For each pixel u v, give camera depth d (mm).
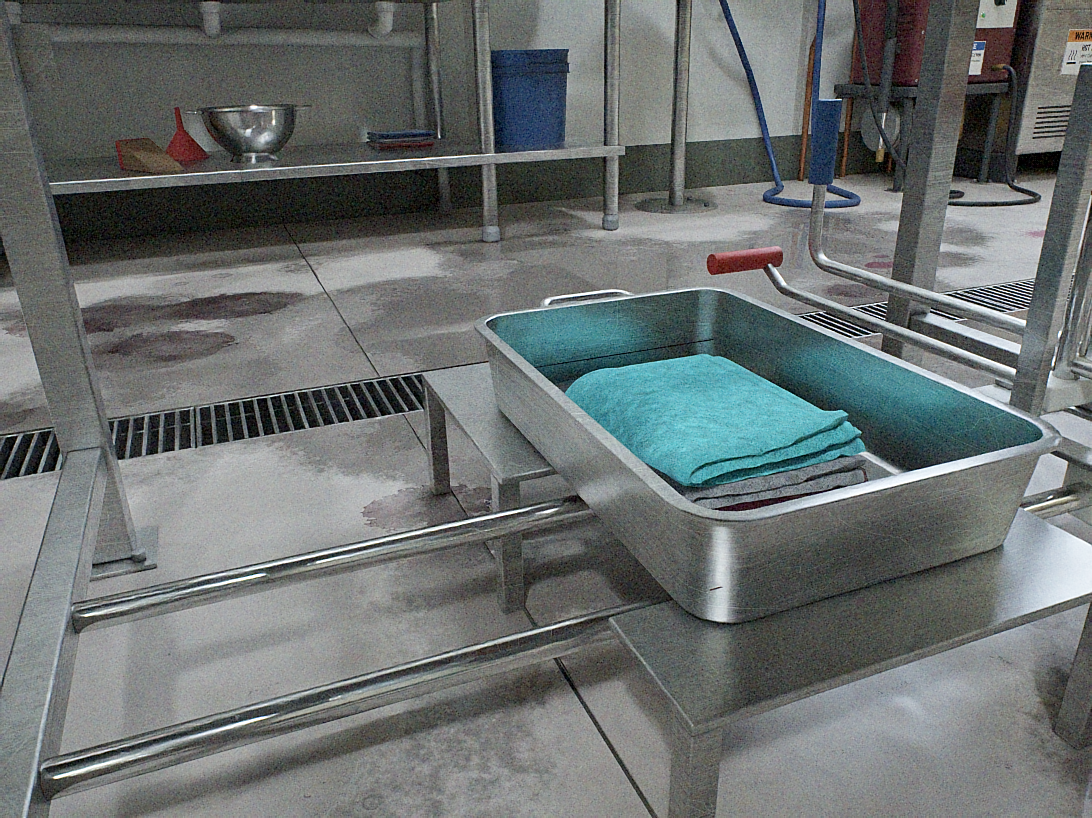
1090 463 683
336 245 2234
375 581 807
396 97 2523
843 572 519
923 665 682
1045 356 716
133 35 2107
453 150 2228
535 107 2280
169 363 1397
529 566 825
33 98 2192
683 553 495
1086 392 748
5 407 1234
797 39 2948
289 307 1693
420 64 2461
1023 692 652
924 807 556
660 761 596
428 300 1719
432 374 914
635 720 633
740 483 631
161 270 2012
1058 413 1135
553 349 850
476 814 558
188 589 589
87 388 772
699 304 897
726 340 888
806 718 631
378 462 1042
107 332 1563
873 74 2829
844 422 657
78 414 777
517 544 732
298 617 758
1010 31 2759
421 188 2648
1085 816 547
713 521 458
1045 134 2896
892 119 2850
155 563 835
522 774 588
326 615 760
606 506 597
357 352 1429
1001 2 2683
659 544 524
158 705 659
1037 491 941
